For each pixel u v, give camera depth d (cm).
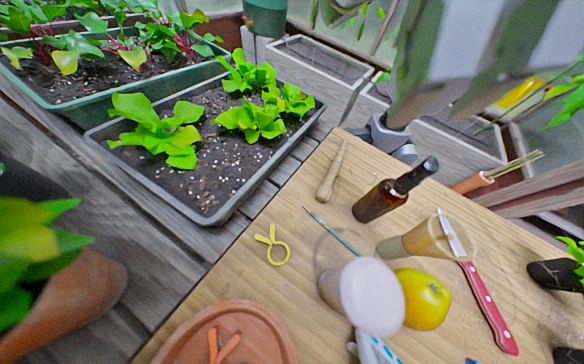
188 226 22.6
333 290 14.3
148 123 21.9
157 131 23.3
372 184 32.5
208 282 19.6
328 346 18.5
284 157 31.1
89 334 15.9
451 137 120.5
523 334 22.8
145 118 23.3
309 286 21.3
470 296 24.3
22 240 8.9
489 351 21.0
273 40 166.5
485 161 117.7
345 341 19.0
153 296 18.1
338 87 137.8
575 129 99.7
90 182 23.3
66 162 24.2
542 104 122.7
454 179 138.8
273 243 22.4
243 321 18.0
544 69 9.0
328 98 149.4
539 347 22.3
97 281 14.1
